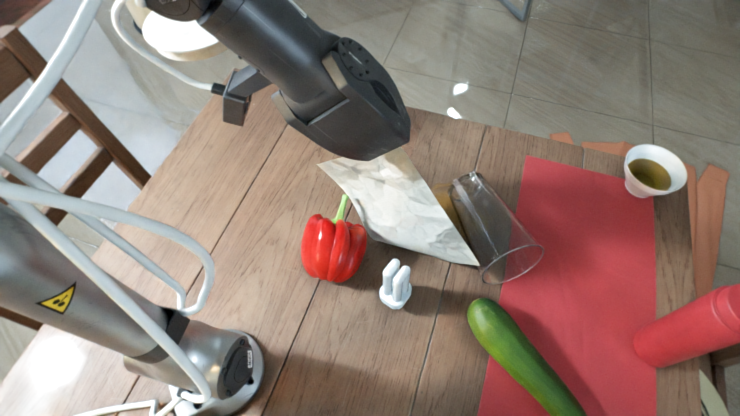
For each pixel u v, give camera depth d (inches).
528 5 79.96
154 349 13.29
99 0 7.69
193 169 27.12
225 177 26.75
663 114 69.33
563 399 18.28
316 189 26.18
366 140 16.14
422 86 73.27
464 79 74.13
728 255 55.56
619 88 72.68
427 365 20.57
